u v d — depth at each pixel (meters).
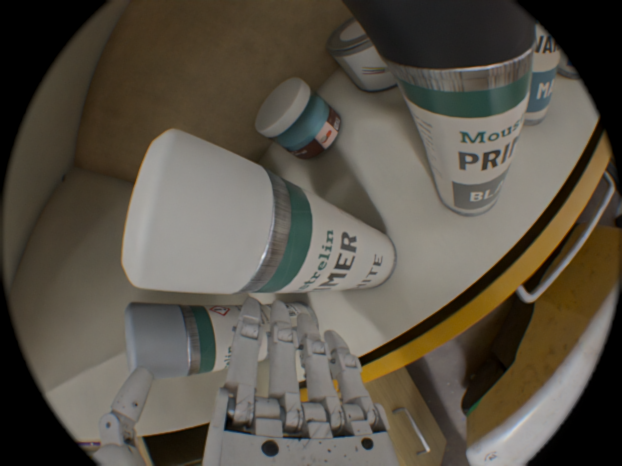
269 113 0.191
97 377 0.078
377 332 0.152
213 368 0.109
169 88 0.174
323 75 0.252
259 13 0.146
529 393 0.132
